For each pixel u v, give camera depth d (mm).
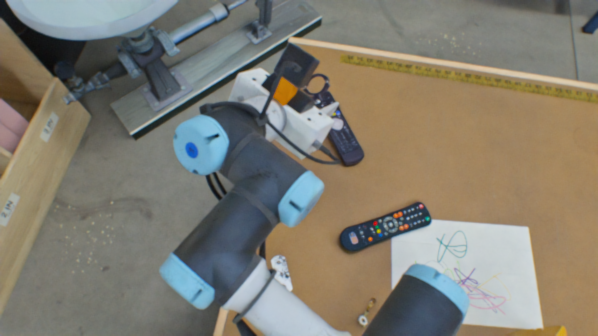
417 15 2139
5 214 1469
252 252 401
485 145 941
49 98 1591
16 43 1413
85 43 2060
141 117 1817
